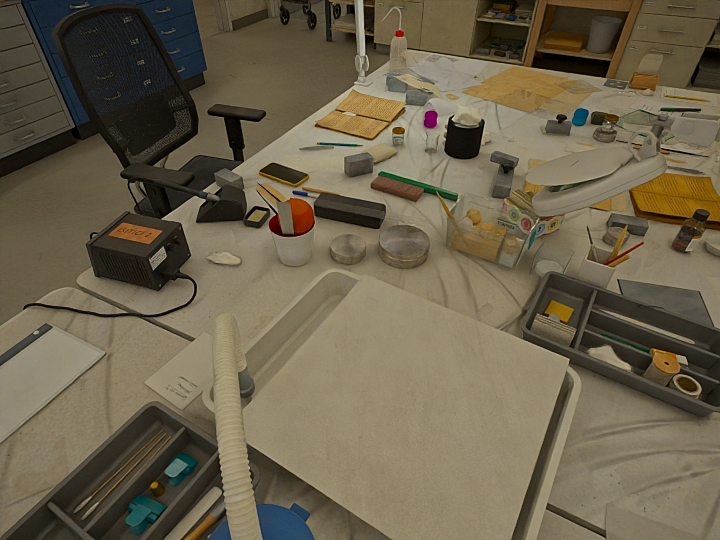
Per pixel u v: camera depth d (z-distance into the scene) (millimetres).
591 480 724
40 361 885
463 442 702
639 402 828
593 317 946
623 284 1057
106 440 721
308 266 1102
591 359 842
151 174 1570
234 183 1324
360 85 2005
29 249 2328
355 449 691
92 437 774
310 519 678
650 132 819
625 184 857
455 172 1442
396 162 1488
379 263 1111
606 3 3613
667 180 1390
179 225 1050
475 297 1025
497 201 1319
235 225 1226
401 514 620
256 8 5589
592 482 722
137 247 985
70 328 953
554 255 1137
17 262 2253
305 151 1544
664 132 847
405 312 900
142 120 1794
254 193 1345
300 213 997
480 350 832
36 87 2834
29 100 2821
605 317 932
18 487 714
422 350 834
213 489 699
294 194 1342
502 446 698
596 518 683
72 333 943
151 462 700
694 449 760
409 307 909
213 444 716
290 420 726
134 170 1589
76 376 860
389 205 1301
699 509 692
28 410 807
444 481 658
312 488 711
